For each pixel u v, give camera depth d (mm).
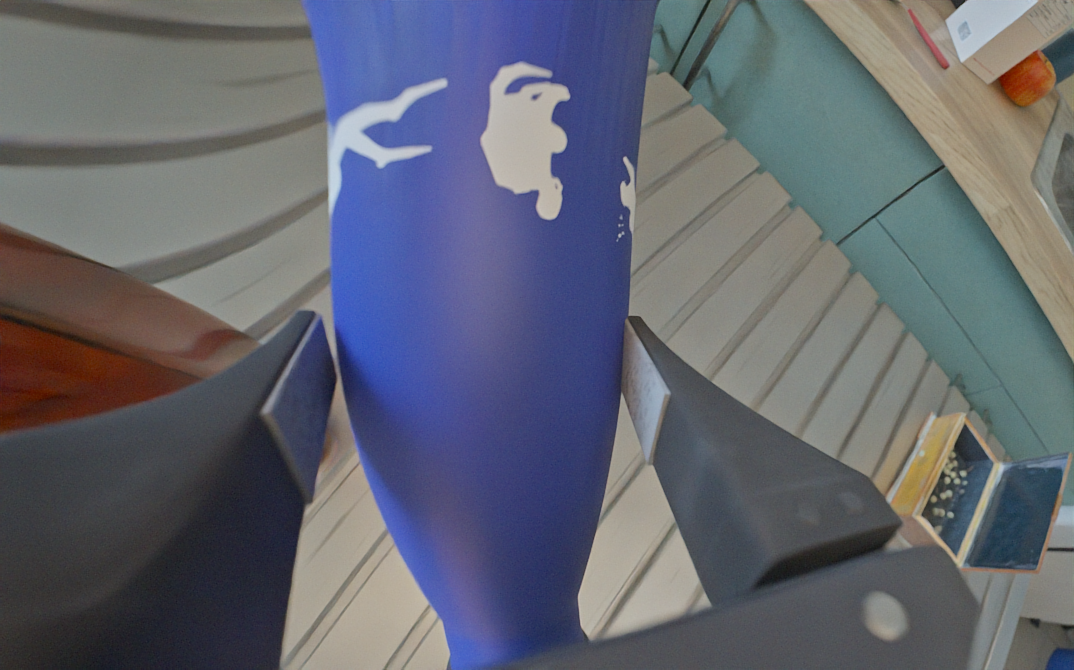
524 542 94
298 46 223
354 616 215
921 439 503
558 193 77
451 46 58
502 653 103
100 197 179
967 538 463
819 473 82
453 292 70
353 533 222
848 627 52
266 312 203
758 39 457
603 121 82
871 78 443
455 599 93
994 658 543
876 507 81
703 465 79
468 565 89
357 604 217
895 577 62
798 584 54
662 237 363
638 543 321
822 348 446
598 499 113
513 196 72
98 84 186
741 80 512
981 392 756
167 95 194
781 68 478
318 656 200
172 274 190
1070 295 500
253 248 202
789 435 89
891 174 531
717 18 451
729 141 417
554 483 95
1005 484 491
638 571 329
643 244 353
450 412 76
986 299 608
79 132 181
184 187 191
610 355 101
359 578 228
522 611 102
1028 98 511
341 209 65
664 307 357
